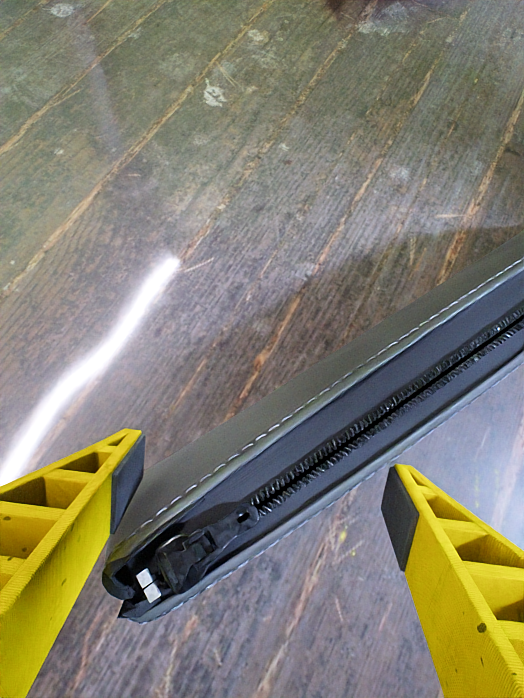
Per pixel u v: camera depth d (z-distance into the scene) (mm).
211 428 155
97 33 224
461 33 248
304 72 226
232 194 193
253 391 161
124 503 89
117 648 129
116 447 91
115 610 132
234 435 108
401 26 246
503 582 67
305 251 185
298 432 91
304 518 84
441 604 69
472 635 59
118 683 126
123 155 196
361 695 130
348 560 143
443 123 220
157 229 183
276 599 137
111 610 132
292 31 237
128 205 187
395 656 134
